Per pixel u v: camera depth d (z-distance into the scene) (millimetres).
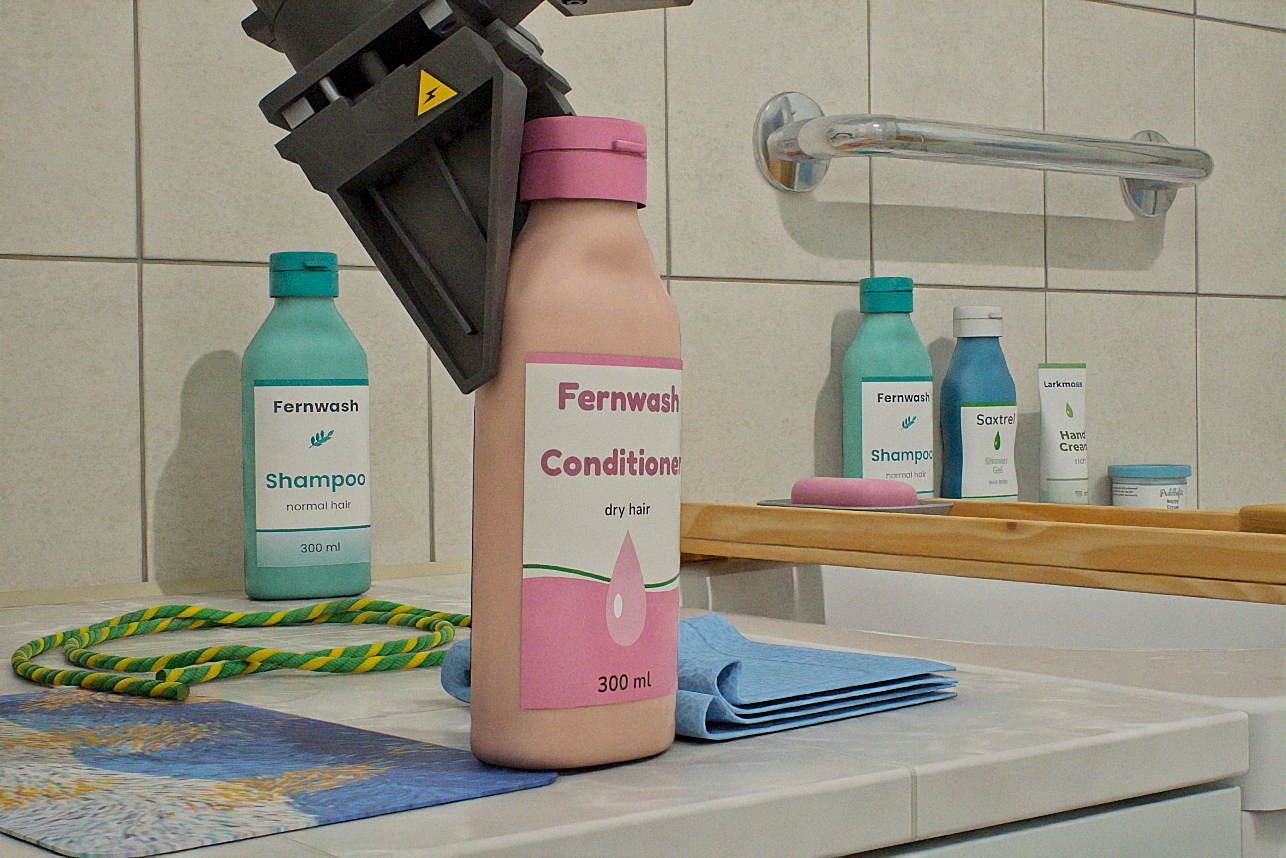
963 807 641
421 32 622
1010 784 654
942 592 1521
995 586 1558
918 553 1164
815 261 1539
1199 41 1819
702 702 671
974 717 723
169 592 1215
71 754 659
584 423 619
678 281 1459
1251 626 1751
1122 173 1638
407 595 1192
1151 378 1781
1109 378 1747
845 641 948
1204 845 720
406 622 1023
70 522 1185
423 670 865
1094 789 679
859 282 1570
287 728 706
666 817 569
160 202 1217
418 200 621
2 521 1160
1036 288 1692
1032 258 1686
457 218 617
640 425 636
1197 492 1824
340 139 604
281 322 1172
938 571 1152
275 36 656
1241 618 1743
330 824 555
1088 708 741
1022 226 1679
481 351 614
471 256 616
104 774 623
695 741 680
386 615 1033
